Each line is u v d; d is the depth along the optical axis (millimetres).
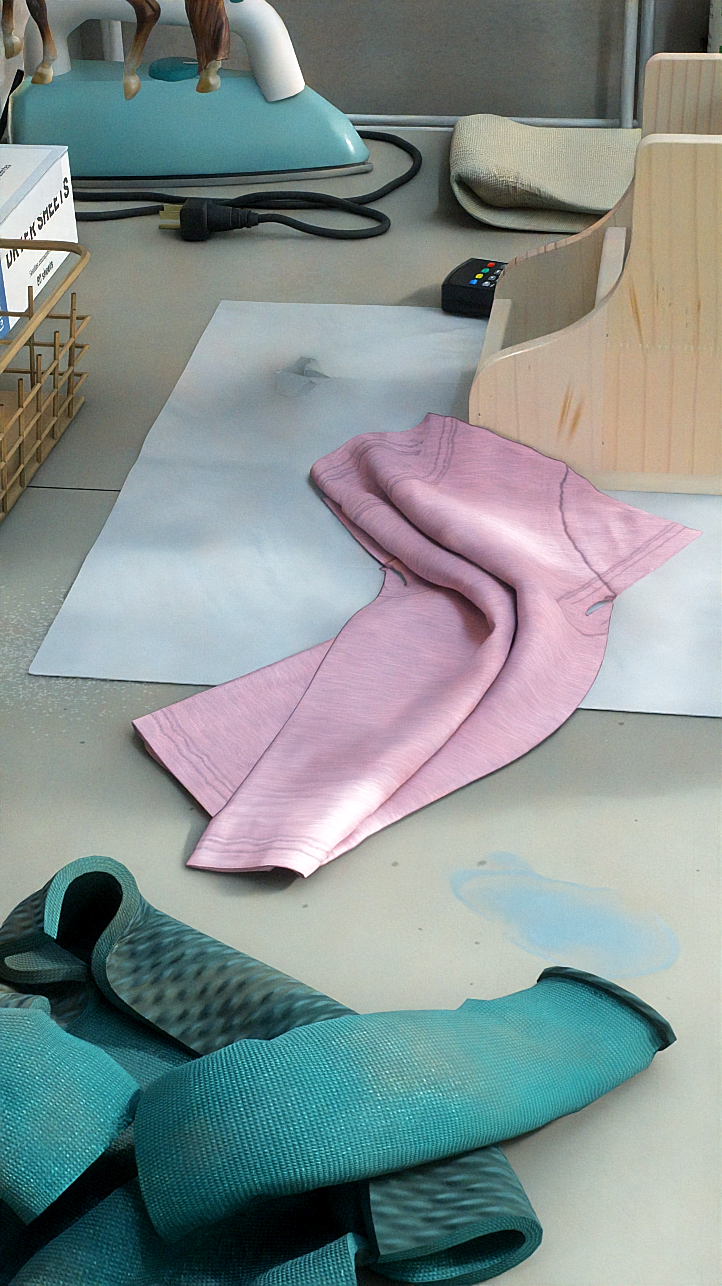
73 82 1506
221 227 1418
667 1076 713
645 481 1077
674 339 1029
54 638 974
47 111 1504
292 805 838
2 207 1287
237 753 881
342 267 1372
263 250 1403
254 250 1404
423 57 1974
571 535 1039
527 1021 693
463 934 782
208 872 819
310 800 837
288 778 860
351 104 2012
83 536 1062
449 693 894
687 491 1077
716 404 1045
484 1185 641
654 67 1092
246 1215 652
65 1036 668
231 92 1498
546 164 1512
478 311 1282
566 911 790
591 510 1061
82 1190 667
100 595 1007
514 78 1972
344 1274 602
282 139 1509
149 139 1503
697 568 1011
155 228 1447
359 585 1007
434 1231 626
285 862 804
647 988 752
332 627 974
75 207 1489
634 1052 699
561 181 1479
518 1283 638
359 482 1083
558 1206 664
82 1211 660
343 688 916
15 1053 653
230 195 1501
